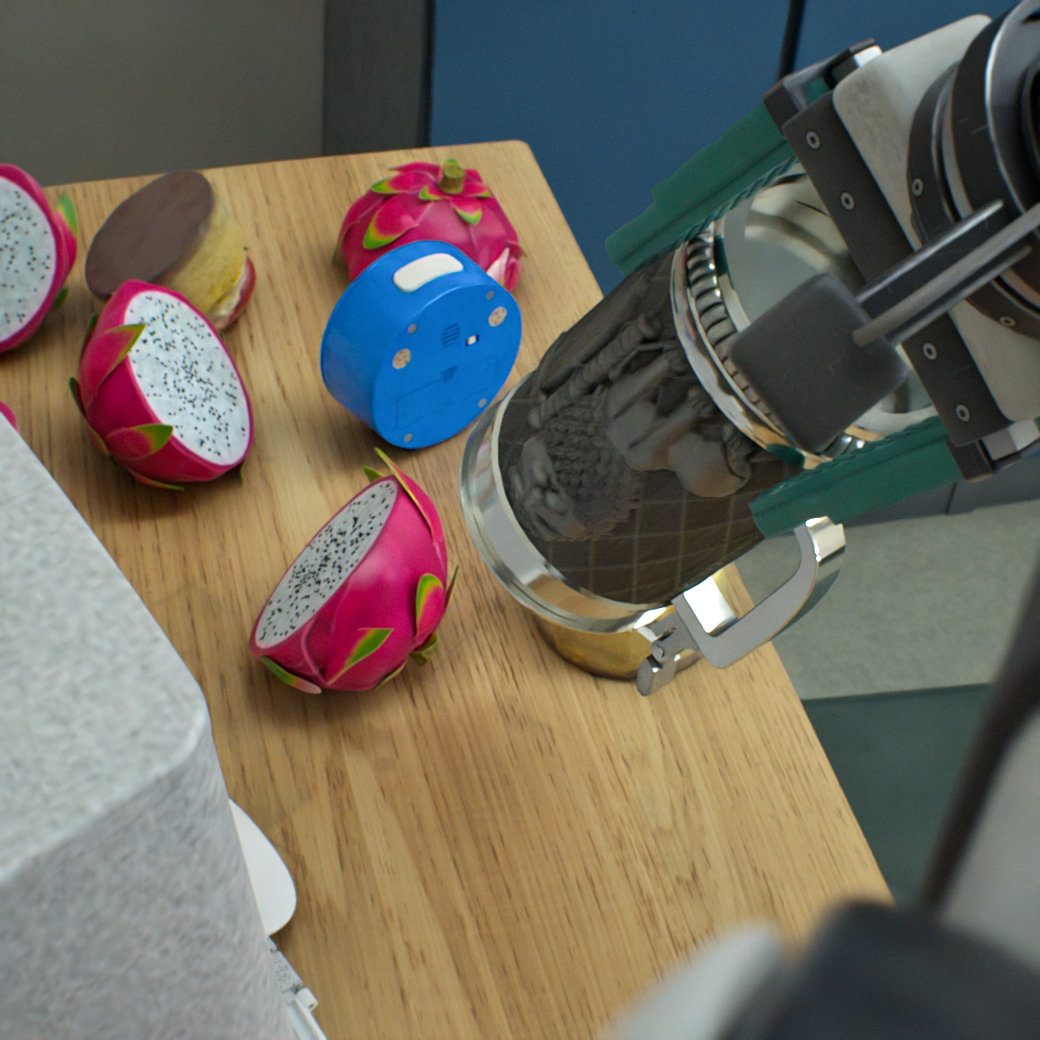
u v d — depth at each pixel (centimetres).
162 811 46.5
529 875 68.8
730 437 49.9
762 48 148.2
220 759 71.8
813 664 179.8
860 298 32.6
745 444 49.9
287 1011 56.7
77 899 45.6
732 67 148.7
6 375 88.1
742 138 42.8
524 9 140.0
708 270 48.6
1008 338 36.9
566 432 54.4
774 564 189.8
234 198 100.6
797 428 31.8
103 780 45.5
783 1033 6.2
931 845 103.8
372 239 91.4
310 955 65.4
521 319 85.0
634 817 71.2
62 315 91.9
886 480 44.4
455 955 65.9
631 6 142.3
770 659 77.9
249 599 78.3
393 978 65.0
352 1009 63.9
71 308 92.3
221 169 102.7
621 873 69.2
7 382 87.7
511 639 77.7
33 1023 46.4
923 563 191.6
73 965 46.5
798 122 39.4
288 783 71.2
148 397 77.9
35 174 189.2
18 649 48.5
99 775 45.6
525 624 78.4
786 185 52.5
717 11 144.6
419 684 75.5
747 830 71.1
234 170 102.7
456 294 80.8
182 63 185.2
